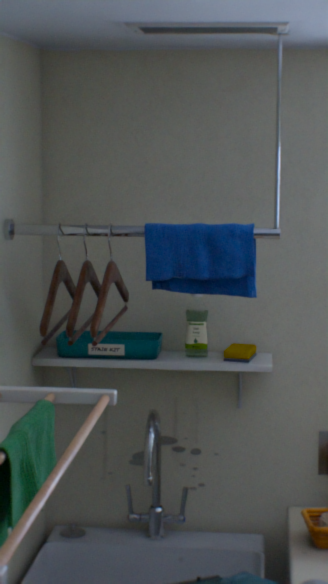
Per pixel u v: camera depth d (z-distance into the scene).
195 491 2.759
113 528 2.770
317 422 2.702
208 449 2.740
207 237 2.266
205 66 2.608
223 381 2.711
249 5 1.813
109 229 2.279
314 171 2.616
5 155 2.306
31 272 2.584
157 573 2.654
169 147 2.644
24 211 2.497
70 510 2.800
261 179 2.632
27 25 2.148
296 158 2.616
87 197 2.681
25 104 2.485
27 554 2.603
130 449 2.760
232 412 2.720
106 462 2.772
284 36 2.331
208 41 2.457
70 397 1.620
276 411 2.708
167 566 2.650
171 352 2.684
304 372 2.687
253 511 2.751
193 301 2.691
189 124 2.631
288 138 2.612
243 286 2.305
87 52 2.632
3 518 1.376
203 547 2.643
